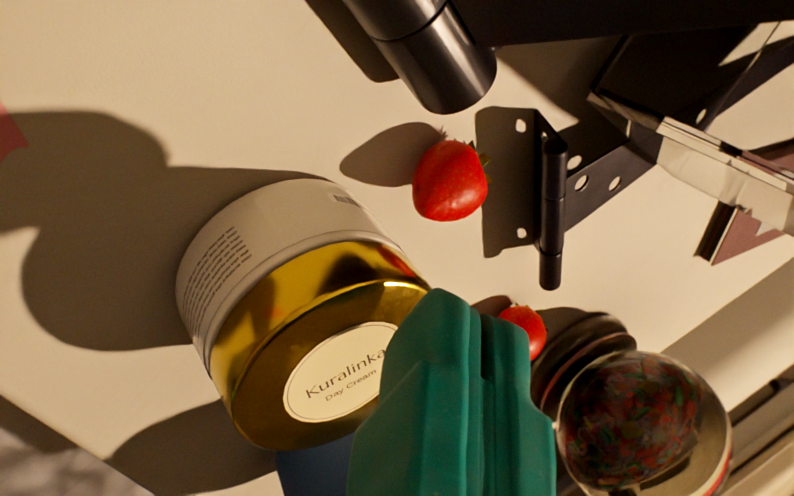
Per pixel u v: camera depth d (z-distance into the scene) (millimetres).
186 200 202
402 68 188
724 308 1384
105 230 195
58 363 215
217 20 174
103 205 190
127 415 243
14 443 432
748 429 1418
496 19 176
